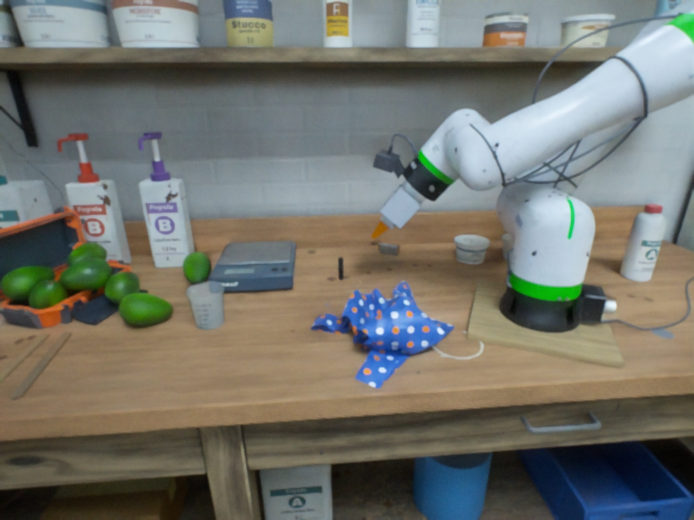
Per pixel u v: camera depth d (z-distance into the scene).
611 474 1.313
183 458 0.728
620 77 0.653
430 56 0.900
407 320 0.725
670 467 1.556
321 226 1.254
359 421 0.730
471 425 0.757
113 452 0.709
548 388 0.684
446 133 0.824
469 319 0.846
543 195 0.788
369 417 0.729
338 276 1.059
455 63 0.961
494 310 0.877
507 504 1.229
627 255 1.042
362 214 1.263
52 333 0.833
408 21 0.971
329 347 0.779
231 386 0.678
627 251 1.042
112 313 0.899
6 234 0.866
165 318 0.858
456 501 1.117
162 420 0.641
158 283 1.049
